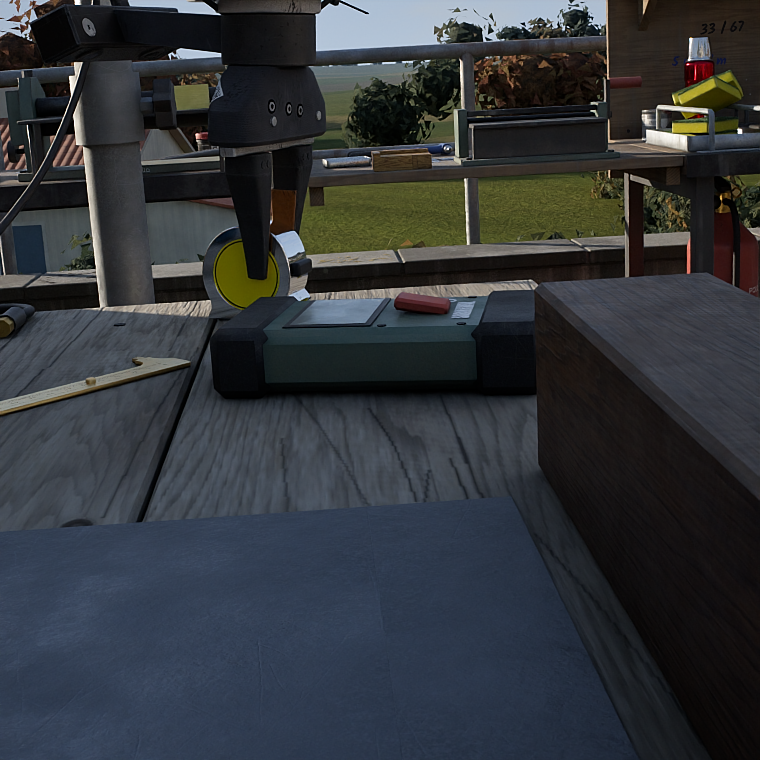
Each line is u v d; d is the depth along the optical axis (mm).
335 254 3491
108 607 347
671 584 278
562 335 387
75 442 518
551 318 403
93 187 1072
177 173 2512
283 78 708
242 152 701
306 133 744
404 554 374
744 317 356
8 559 387
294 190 761
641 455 297
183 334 730
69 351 701
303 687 295
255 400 570
